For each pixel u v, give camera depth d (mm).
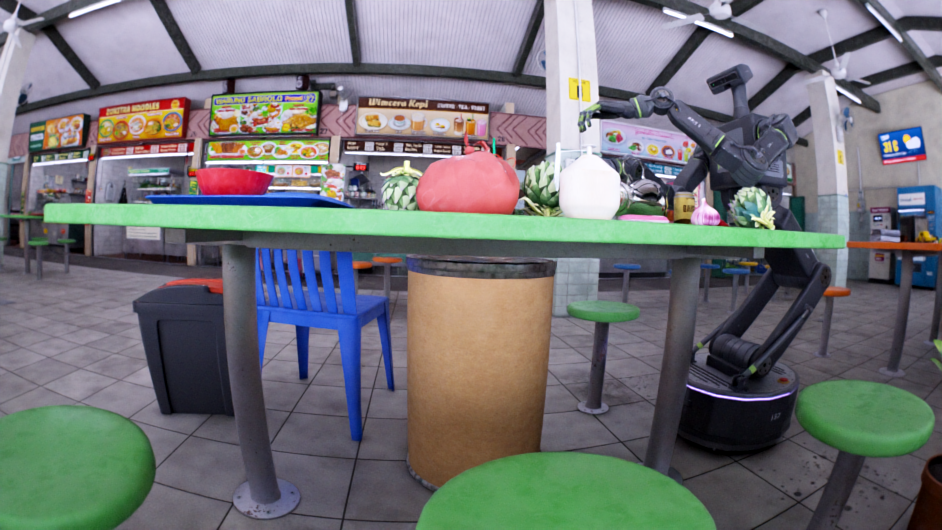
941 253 955
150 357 1015
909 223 1320
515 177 714
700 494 799
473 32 5102
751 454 937
